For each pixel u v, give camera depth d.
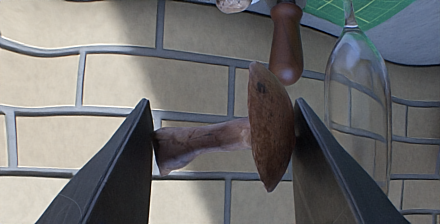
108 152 0.068
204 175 0.371
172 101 0.348
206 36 0.355
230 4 0.275
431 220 0.517
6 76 0.288
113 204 0.065
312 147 0.075
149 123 0.093
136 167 0.080
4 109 0.292
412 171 0.496
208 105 0.362
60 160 0.316
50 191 0.313
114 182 0.065
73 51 0.311
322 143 0.070
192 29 0.349
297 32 0.294
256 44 0.375
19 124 0.294
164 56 0.345
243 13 0.366
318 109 0.410
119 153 0.068
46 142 0.308
